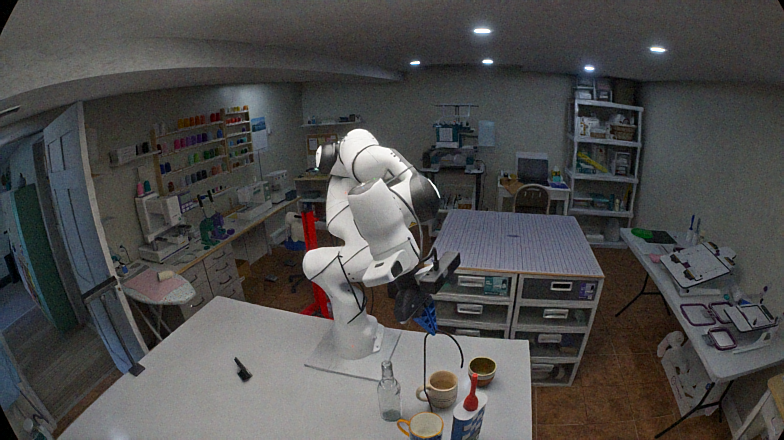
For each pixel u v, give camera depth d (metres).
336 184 1.088
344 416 0.880
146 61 0.902
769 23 0.331
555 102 3.830
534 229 2.263
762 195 1.196
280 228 4.431
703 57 1.111
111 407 0.738
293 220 3.110
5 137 0.912
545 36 1.572
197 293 2.321
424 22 1.415
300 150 4.823
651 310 2.482
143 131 2.245
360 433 0.820
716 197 1.813
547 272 1.698
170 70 1.066
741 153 1.424
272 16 1.071
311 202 4.856
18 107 0.518
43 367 1.592
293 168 4.683
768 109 1.012
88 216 1.204
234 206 3.541
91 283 1.485
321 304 2.616
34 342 1.839
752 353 0.855
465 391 0.956
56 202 1.411
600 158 3.740
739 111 1.374
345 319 1.065
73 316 2.330
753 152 1.270
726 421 1.096
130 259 2.201
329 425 0.845
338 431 0.825
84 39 0.600
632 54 1.627
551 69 3.332
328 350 1.152
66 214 1.394
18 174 2.185
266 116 3.959
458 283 1.844
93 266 1.401
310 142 4.897
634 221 3.640
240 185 3.618
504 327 1.868
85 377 1.723
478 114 4.161
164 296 1.572
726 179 1.657
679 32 0.873
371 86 4.395
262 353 1.139
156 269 1.878
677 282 1.503
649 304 2.572
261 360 1.102
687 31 0.819
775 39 0.388
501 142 4.202
